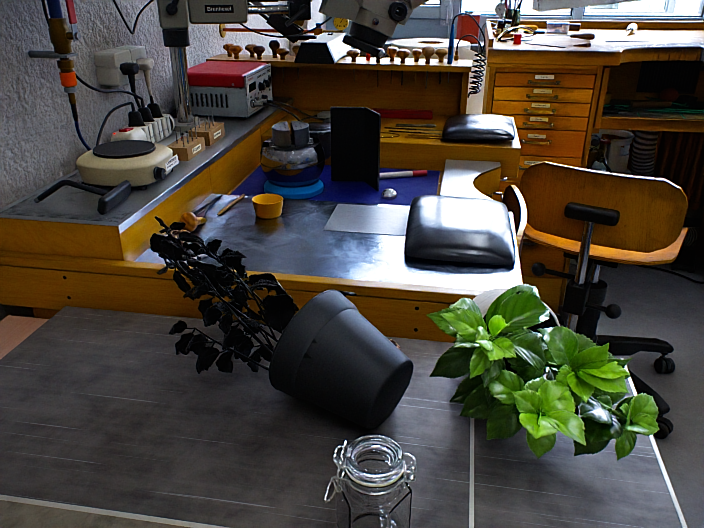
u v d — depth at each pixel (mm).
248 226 1071
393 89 1686
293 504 565
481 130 1416
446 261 946
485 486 585
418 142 1440
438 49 1588
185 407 688
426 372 747
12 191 1035
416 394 709
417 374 743
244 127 1428
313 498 571
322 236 1033
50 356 777
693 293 2648
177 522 547
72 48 1162
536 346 582
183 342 688
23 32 1033
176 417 673
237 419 670
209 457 618
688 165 3054
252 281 664
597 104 2159
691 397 2016
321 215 1119
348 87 1705
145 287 906
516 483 588
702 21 2655
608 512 558
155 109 1323
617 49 2086
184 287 755
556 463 612
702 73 2475
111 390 715
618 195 1618
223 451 626
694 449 1802
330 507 562
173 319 857
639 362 2191
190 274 722
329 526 543
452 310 593
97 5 1229
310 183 1279
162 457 619
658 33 2542
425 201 1078
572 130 2201
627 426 543
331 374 620
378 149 1270
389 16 1431
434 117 1673
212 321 685
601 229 1676
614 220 1615
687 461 1759
